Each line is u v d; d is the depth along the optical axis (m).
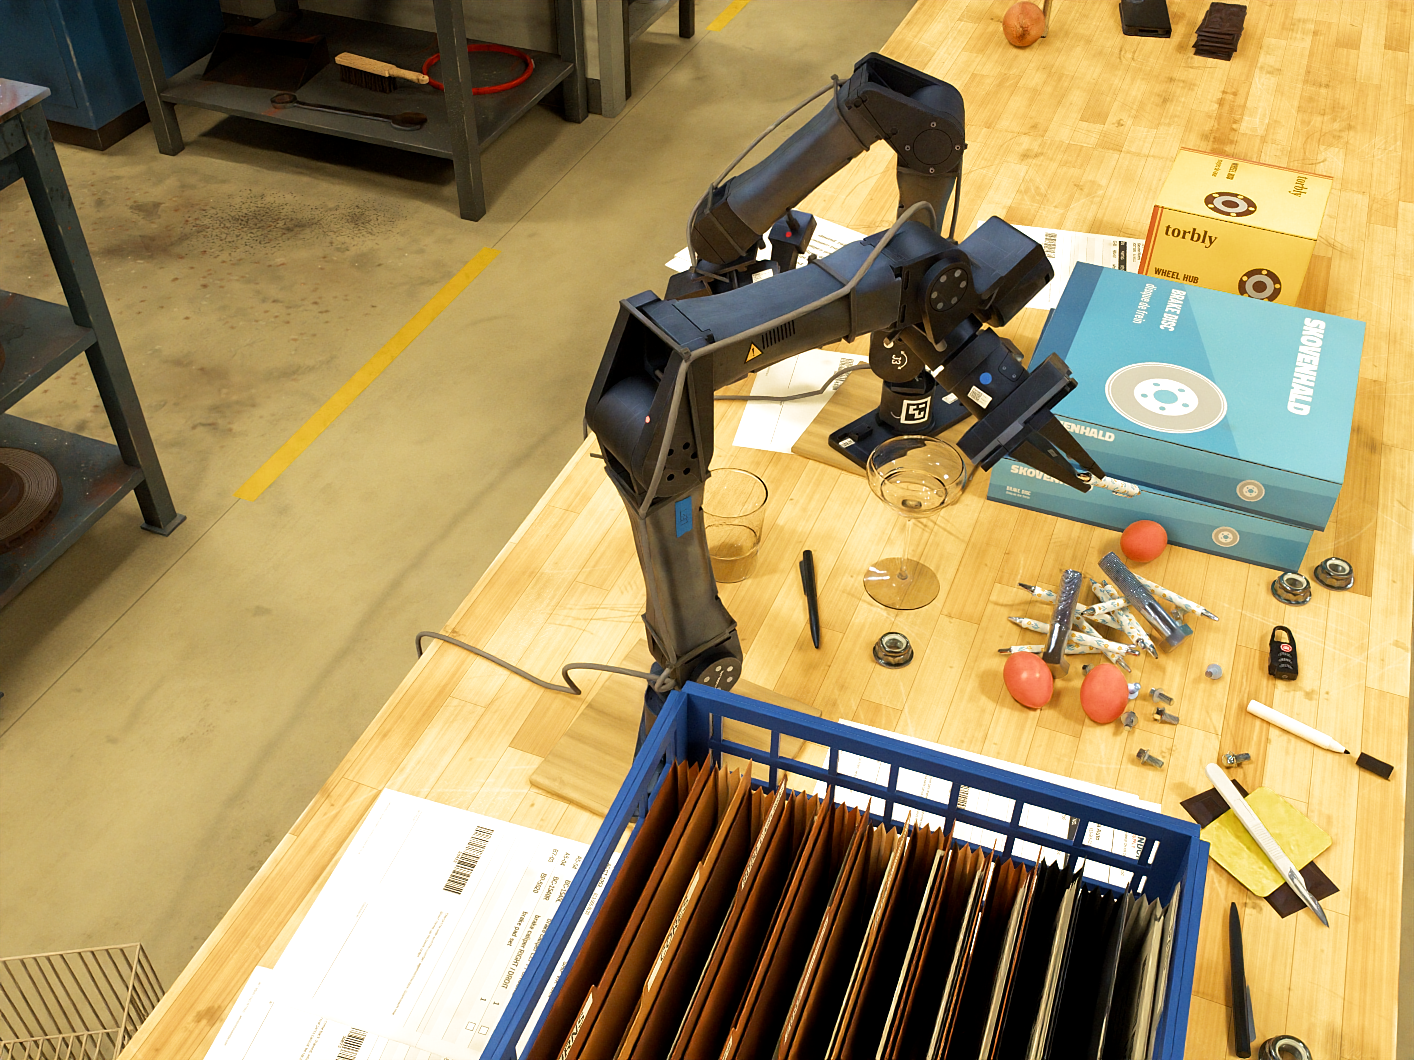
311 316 3.280
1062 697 1.351
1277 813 1.240
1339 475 1.398
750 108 4.114
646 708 1.244
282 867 1.202
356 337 3.216
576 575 1.474
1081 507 1.527
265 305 3.314
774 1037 0.975
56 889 2.113
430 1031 1.089
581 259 3.477
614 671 1.208
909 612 1.436
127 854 2.161
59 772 2.278
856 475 1.600
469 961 1.135
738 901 0.897
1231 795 1.229
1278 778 1.279
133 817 2.212
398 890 1.184
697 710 1.010
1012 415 1.122
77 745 2.320
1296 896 1.180
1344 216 2.050
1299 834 1.223
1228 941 1.153
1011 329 1.824
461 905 1.174
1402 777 1.281
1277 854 1.197
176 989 1.116
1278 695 1.354
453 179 3.781
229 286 3.376
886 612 1.436
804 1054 0.911
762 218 1.464
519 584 1.464
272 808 2.227
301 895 1.181
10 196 3.699
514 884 1.190
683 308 1.000
